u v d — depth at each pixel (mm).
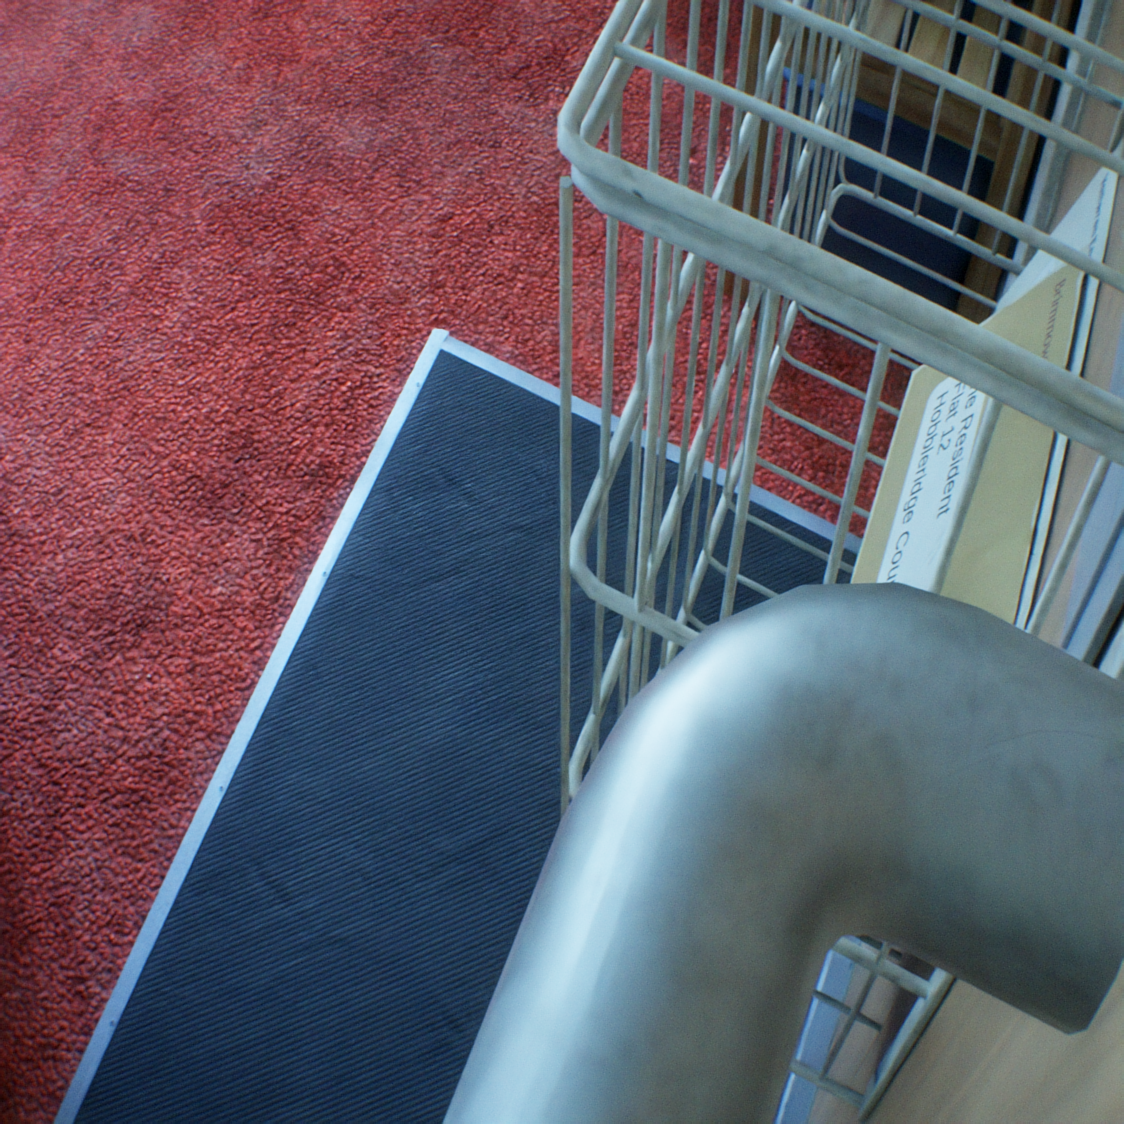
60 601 1286
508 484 1332
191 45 1613
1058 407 220
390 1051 1103
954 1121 290
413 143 1532
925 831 83
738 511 282
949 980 365
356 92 1569
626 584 417
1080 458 421
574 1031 76
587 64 245
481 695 1238
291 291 1443
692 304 1430
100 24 1638
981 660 85
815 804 82
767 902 80
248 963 1134
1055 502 460
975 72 1142
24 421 1377
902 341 227
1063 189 895
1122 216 471
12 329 1430
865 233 1357
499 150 1526
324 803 1195
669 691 87
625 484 1332
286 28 1621
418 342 1411
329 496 1333
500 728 1225
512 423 1362
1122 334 347
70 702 1241
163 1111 1078
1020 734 82
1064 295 511
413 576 1290
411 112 1553
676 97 1561
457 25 1616
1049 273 531
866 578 551
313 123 1549
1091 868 80
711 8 1628
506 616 1272
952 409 554
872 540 563
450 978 1129
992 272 1238
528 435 1356
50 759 1216
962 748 83
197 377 1396
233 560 1304
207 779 1209
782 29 405
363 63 1590
